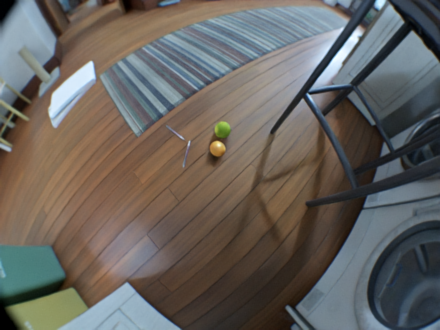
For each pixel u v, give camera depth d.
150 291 0.453
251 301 0.482
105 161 0.595
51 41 0.630
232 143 0.678
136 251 0.501
